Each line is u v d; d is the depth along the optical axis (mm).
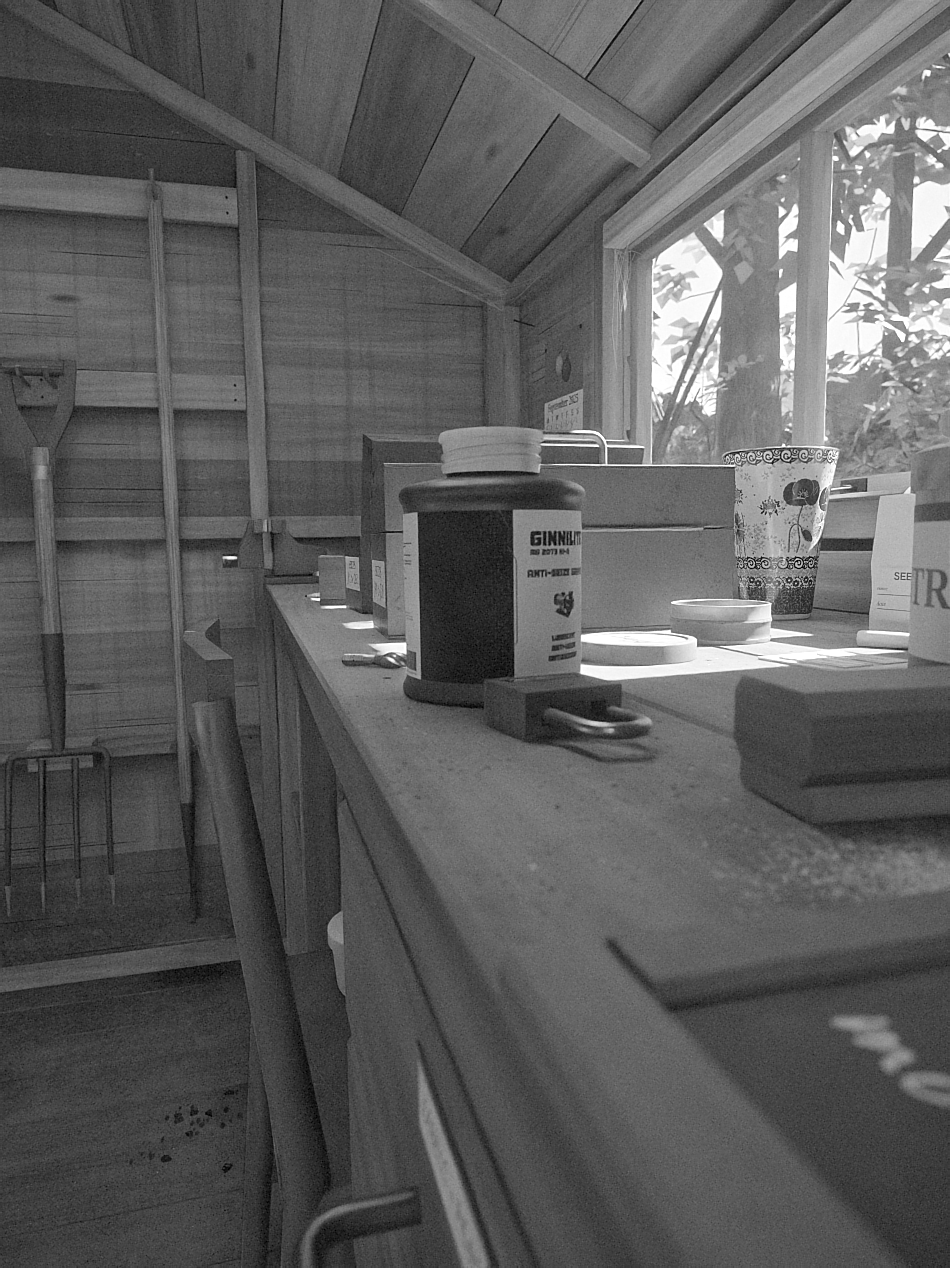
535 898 176
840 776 217
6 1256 1116
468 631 377
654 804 237
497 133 1391
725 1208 79
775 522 747
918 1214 83
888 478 868
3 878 1794
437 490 374
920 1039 111
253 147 1738
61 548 1757
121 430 1764
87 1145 1321
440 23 1137
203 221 1710
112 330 1739
